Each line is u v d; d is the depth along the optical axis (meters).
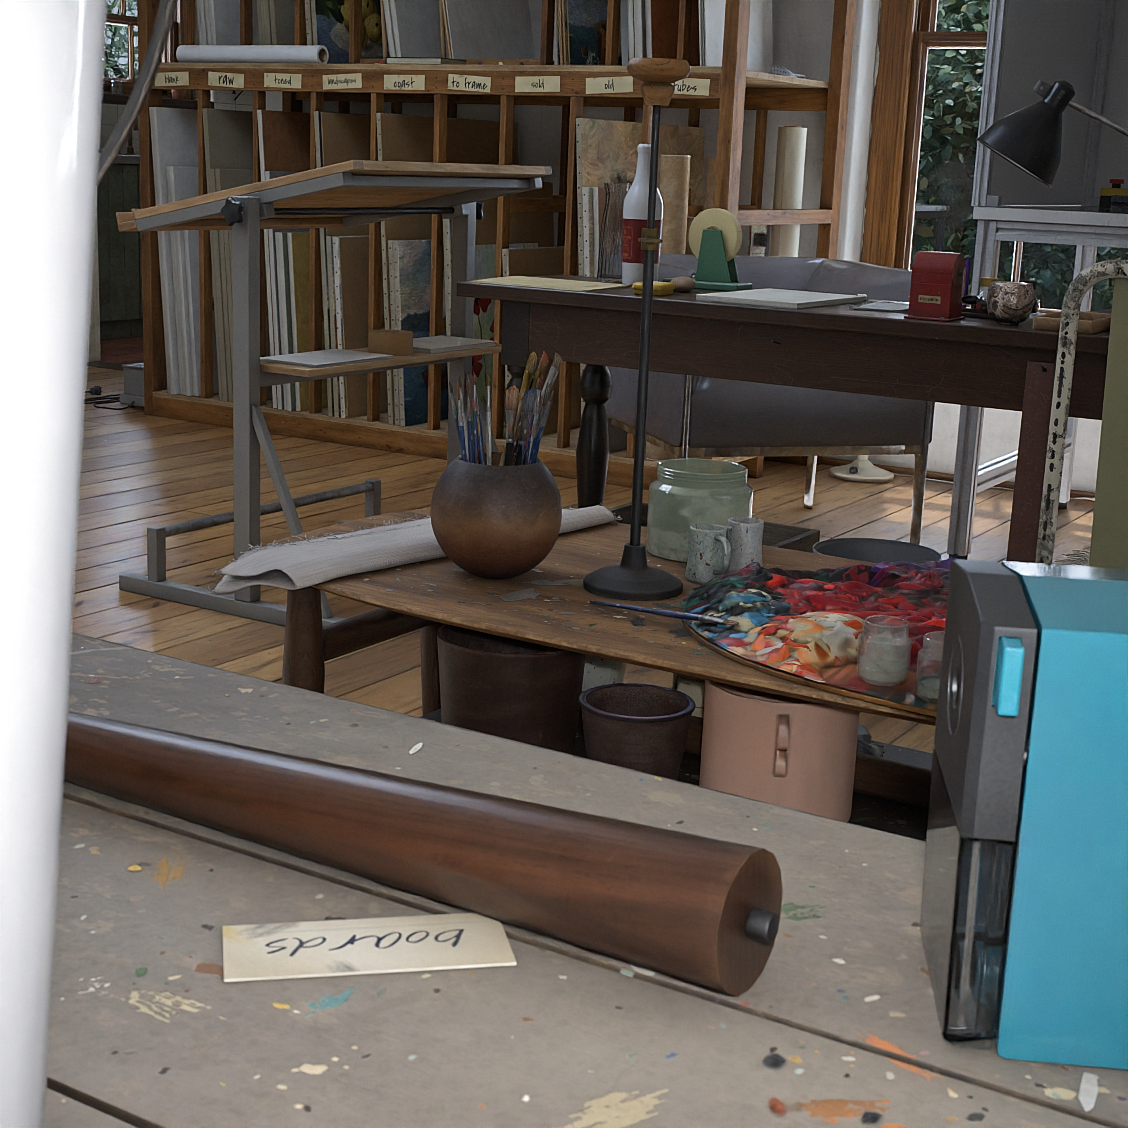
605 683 2.055
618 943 0.438
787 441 4.230
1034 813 0.395
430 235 5.754
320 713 0.643
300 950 0.450
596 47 5.467
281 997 0.427
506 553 1.693
